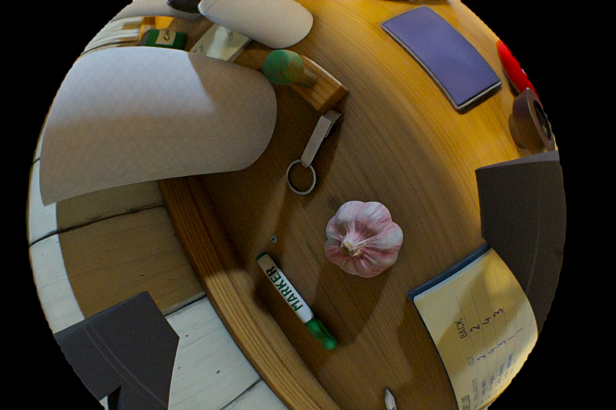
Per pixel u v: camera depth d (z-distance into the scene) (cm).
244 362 23.0
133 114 10.4
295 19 15.3
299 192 22.1
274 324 27.1
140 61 9.5
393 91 15.8
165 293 21.0
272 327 26.6
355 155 18.9
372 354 21.3
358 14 14.8
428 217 16.5
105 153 10.1
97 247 16.8
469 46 9.3
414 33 12.0
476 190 13.8
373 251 16.2
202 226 26.8
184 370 17.6
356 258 16.9
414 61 14.0
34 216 8.2
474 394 12.3
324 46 17.8
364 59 16.3
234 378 20.9
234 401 19.0
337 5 15.4
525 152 9.9
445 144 14.6
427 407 17.7
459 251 15.4
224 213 28.7
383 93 16.3
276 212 24.3
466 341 14.1
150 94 10.9
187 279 23.8
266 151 23.6
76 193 10.2
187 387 16.5
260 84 19.9
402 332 19.1
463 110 12.9
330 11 16.1
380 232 15.8
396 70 15.1
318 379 26.2
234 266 27.5
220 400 17.9
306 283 24.0
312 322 22.9
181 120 13.8
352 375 23.2
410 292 17.9
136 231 21.5
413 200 17.0
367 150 18.2
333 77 16.9
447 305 15.2
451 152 14.5
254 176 25.0
